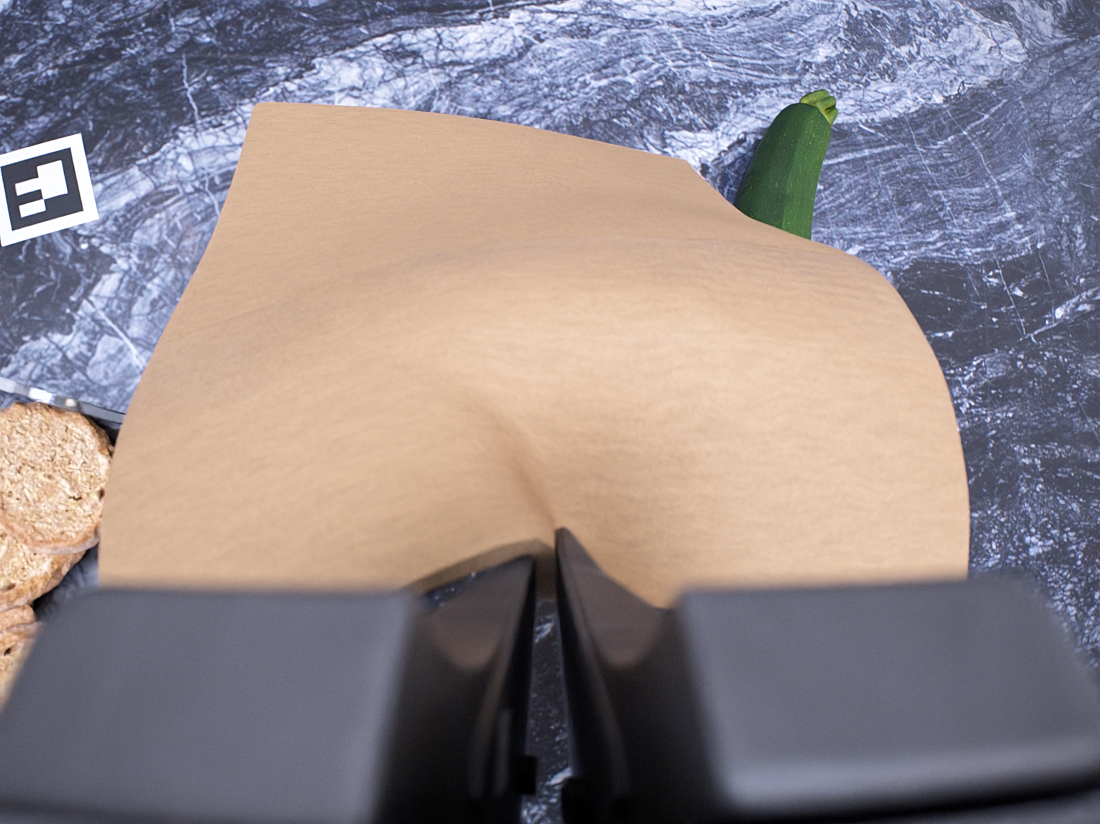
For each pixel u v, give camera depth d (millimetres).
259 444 130
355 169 269
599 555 154
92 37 281
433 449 124
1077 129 428
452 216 221
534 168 276
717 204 276
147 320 271
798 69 372
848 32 386
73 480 229
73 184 271
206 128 288
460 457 125
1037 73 427
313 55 305
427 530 111
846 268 184
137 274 273
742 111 357
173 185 281
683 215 219
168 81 287
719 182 347
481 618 83
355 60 309
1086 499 380
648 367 145
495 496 120
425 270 169
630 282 156
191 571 111
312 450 126
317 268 198
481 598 91
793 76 370
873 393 151
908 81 392
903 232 372
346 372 140
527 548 112
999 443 368
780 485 146
